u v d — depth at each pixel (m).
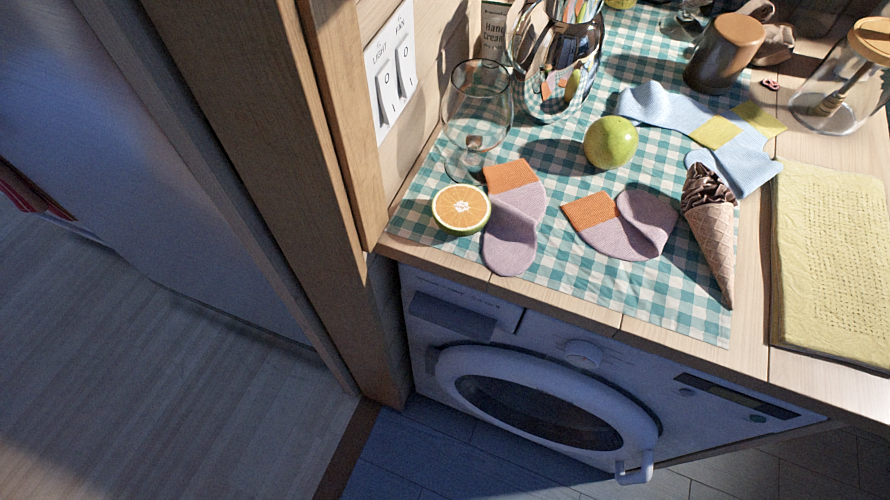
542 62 0.600
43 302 1.525
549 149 0.669
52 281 1.566
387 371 0.981
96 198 0.892
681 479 1.255
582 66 0.597
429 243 0.583
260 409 1.349
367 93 0.413
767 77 0.757
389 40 0.436
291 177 0.451
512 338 0.733
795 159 0.663
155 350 1.441
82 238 1.657
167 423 1.327
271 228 0.579
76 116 0.615
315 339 0.930
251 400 1.362
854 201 0.611
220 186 0.497
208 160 0.465
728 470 1.267
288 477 1.256
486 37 0.686
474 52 0.770
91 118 0.602
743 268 0.568
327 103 0.366
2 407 1.348
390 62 0.446
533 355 0.783
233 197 0.521
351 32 0.353
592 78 0.629
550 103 0.643
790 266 0.556
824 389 0.490
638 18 0.841
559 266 0.567
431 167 0.650
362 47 0.405
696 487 1.245
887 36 0.603
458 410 1.347
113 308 1.515
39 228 1.679
